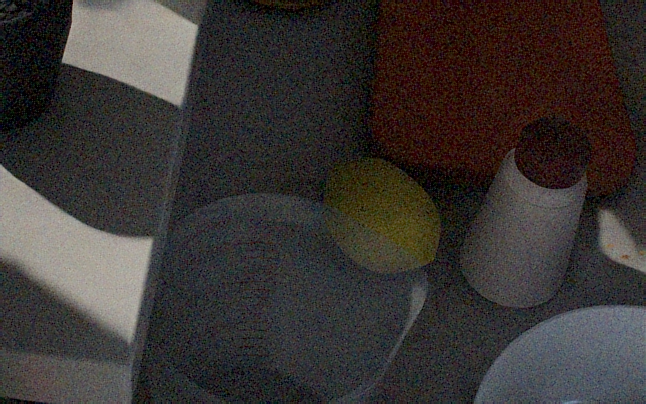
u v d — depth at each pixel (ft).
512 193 2.376
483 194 2.717
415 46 2.854
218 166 2.686
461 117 2.742
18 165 1.658
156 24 1.834
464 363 2.464
